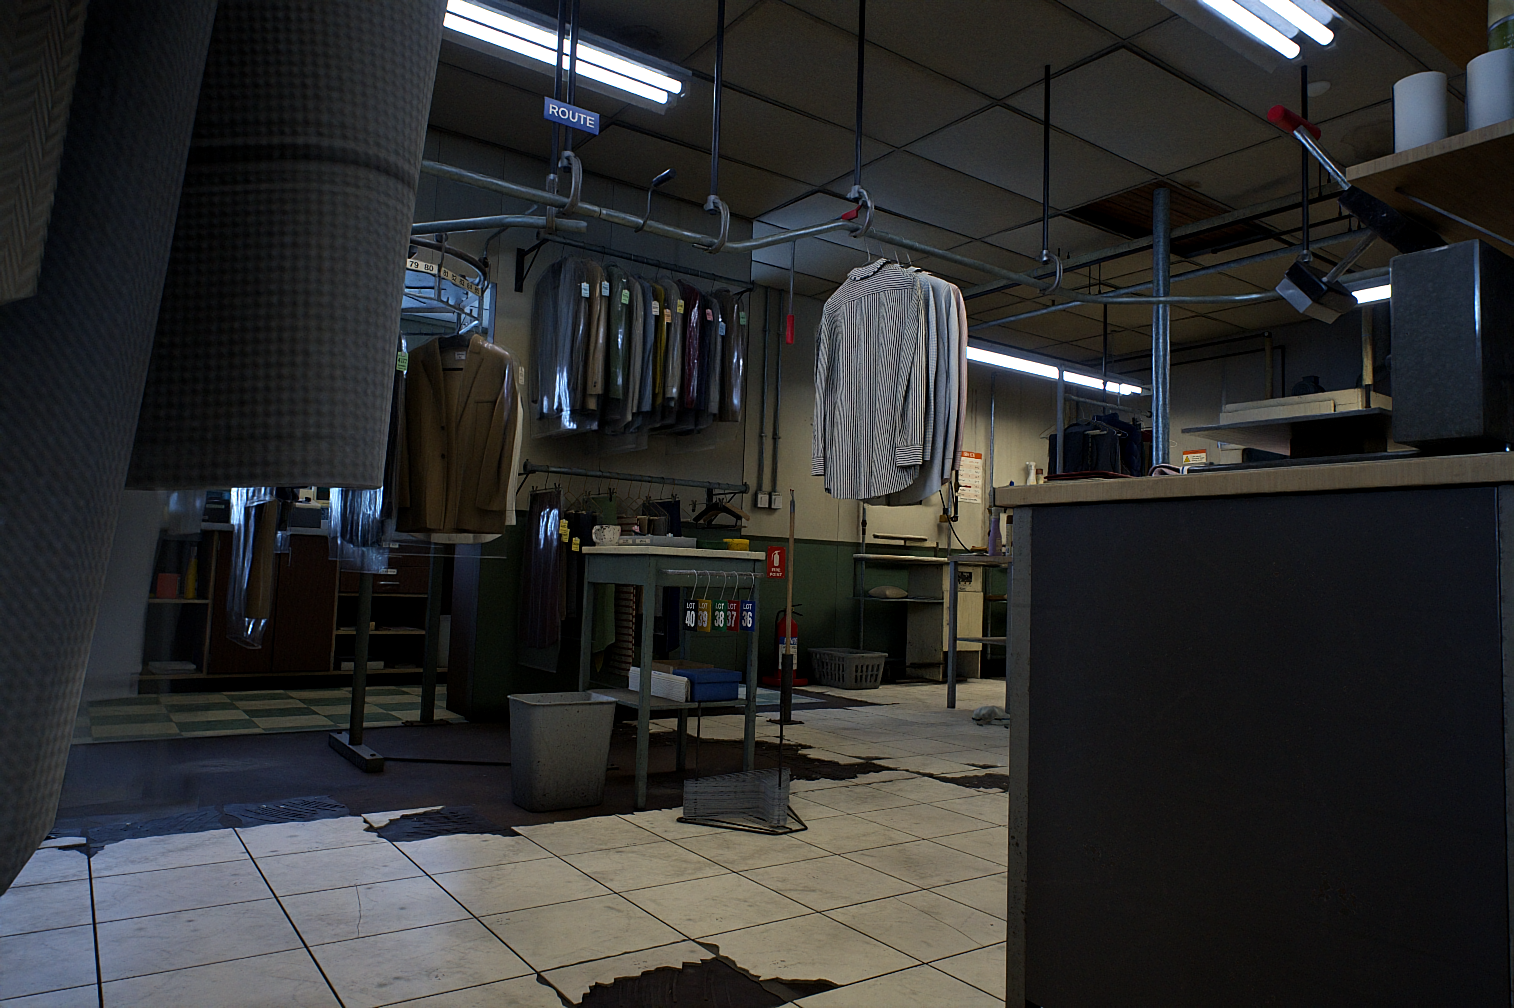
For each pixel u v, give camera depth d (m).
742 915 2.130
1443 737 1.085
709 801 2.916
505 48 3.571
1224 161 4.711
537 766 2.958
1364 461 1.167
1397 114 1.198
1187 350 8.112
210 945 1.860
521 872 2.374
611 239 5.168
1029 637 1.556
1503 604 1.049
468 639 4.811
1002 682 7.442
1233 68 3.811
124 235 0.154
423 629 6.097
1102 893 1.416
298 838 2.594
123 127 0.154
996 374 8.215
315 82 0.187
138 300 0.158
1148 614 1.390
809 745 4.341
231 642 5.357
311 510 5.617
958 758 4.139
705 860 2.529
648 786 3.403
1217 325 7.509
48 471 0.147
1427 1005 1.078
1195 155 4.589
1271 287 6.553
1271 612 1.250
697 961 1.868
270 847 2.504
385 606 6.390
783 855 2.600
